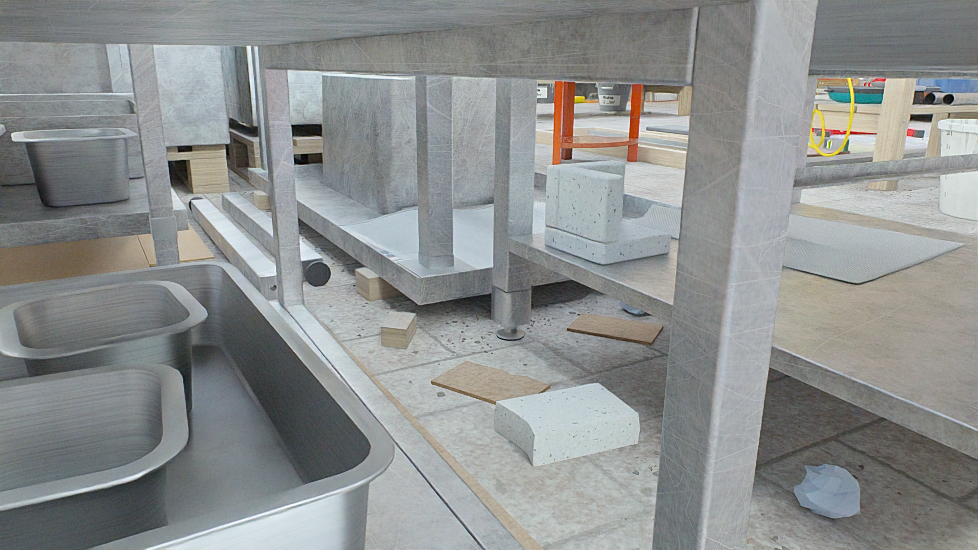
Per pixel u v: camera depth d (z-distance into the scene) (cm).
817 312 64.0
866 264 79.8
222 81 194.0
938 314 64.0
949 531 57.3
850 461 67.4
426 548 48.8
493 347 94.0
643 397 80.1
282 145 91.8
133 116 125.9
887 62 50.9
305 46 70.6
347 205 165.5
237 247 128.1
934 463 67.2
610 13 28.7
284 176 92.9
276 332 61.2
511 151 88.2
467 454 68.1
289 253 95.9
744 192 25.0
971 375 51.1
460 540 49.7
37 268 126.9
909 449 69.6
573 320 104.2
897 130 210.5
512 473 65.0
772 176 25.5
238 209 163.3
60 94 161.3
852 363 52.8
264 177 200.0
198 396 70.0
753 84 24.0
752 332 27.3
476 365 87.2
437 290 99.0
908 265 79.6
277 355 61.4
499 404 71.3
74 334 69.7
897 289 71.2
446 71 43.9
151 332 59.6
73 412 51.4
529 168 90.1
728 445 28.4
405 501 54.1
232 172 242.8
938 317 63.2
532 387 81.4
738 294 26.3
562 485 63.2
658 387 82.6
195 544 36.5
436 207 99.0
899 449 69.6
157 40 68.2
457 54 42.3
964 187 174.3
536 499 61.1
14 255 135.3
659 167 262.7
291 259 96.3
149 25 40.8
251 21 36.1
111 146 103.8
